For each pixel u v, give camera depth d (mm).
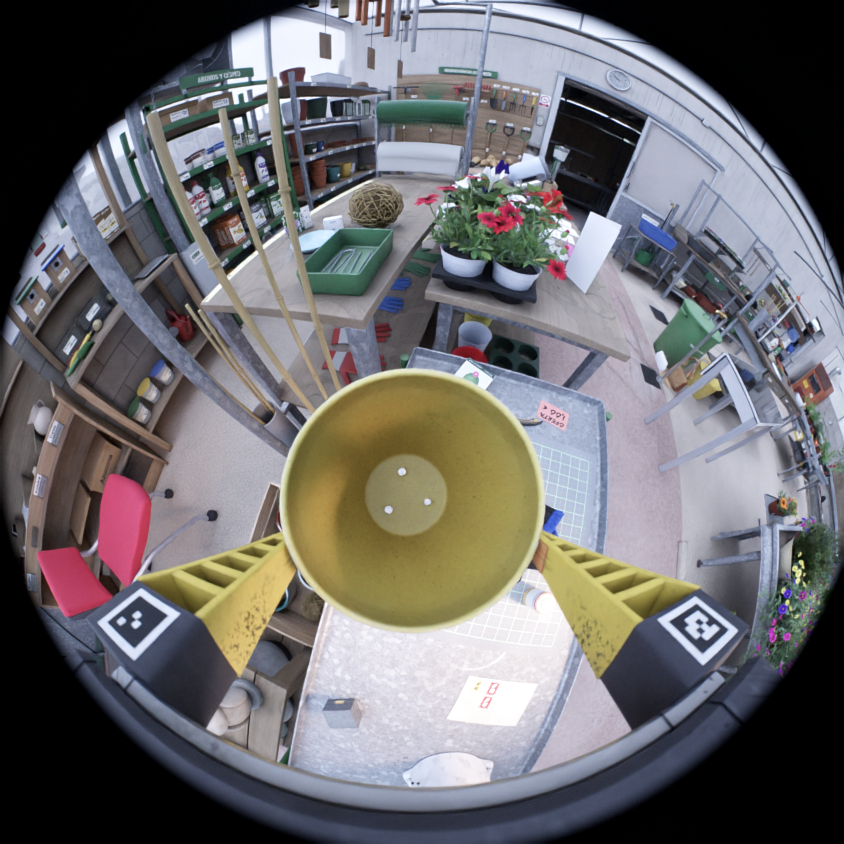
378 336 934
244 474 1065
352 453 126
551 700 272
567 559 71
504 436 107
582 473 492
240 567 60
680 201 1435
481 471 129
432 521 146
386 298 1037
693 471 1215
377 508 143
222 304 396
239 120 670
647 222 1750
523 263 426
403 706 273
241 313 193
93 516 513
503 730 242
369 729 238
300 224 524
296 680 406
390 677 302
